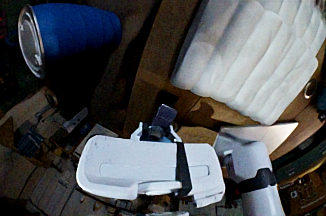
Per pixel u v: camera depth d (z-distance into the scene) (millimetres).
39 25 181
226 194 2394
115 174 87
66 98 1185
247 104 145
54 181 1110
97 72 1134
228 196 2276
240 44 102
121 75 1099
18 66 413
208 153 136
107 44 694
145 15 667
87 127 1865
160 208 1021
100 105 1548
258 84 125
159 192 83
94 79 1218
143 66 179
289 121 167
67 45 364
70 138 1884
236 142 247
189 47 122
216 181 99
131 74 1066
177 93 201
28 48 239
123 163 98
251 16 74
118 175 87
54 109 1202
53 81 767
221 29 99
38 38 199
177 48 147
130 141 124
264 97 133
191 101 205
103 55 971
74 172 1474
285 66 91
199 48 118
